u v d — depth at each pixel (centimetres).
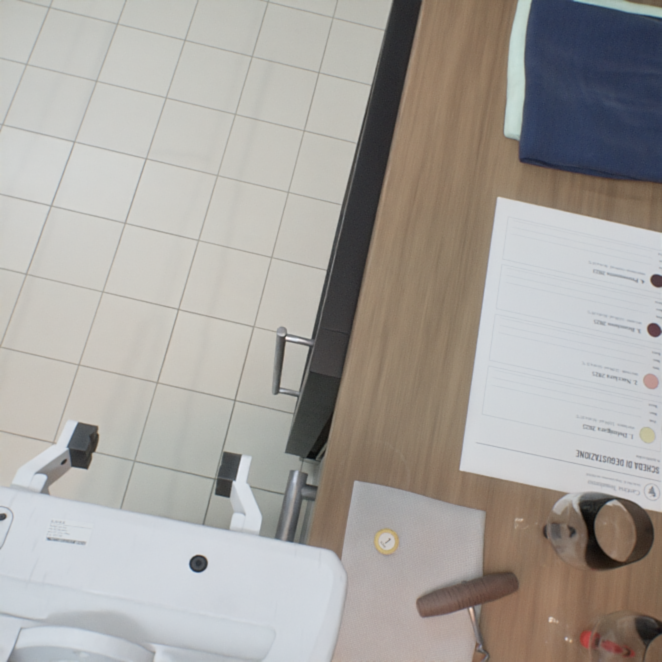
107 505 151.3
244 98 181.5
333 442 67.2
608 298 73.8
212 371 161.3
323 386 79.2
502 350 71.2
